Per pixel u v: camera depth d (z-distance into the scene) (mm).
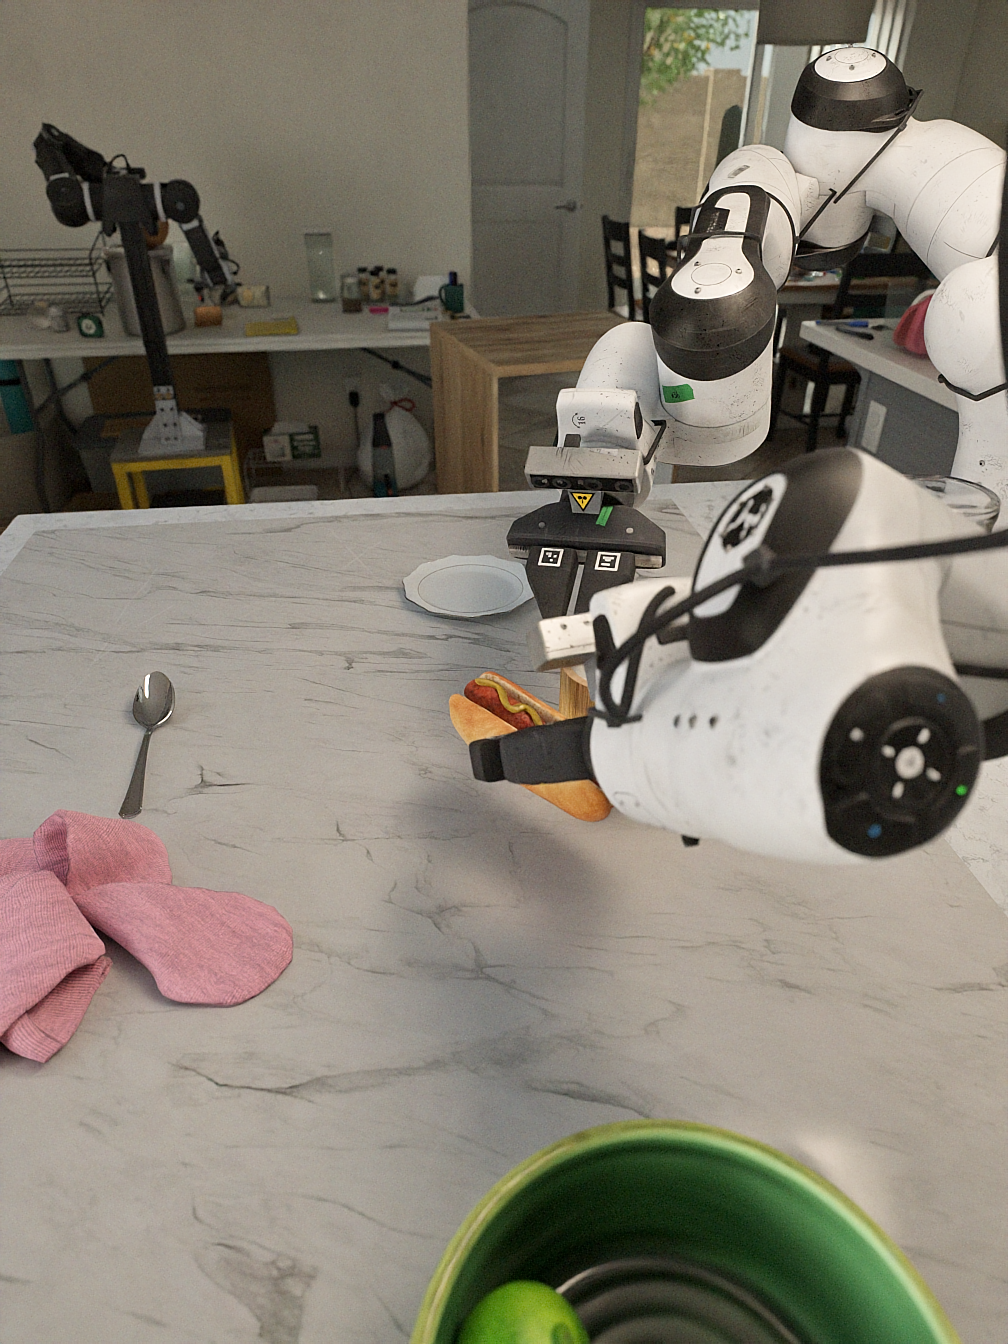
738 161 899
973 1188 467
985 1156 482
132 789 729
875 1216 455
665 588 437
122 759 770
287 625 972
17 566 1092
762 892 644
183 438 2890
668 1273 425
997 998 568
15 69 3105
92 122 3225
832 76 861
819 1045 538
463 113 3418
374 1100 506
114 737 797
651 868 663
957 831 702
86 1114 498
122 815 702
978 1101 509
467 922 618
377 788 739
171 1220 451
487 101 4838
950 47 5939
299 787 740
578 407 702
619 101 5759
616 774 431
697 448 776
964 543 259
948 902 637
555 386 5295
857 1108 504
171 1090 511
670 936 609
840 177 913
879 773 302
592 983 575
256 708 837
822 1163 478
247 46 3187
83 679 877
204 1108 502
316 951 596
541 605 692
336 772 757
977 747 315
